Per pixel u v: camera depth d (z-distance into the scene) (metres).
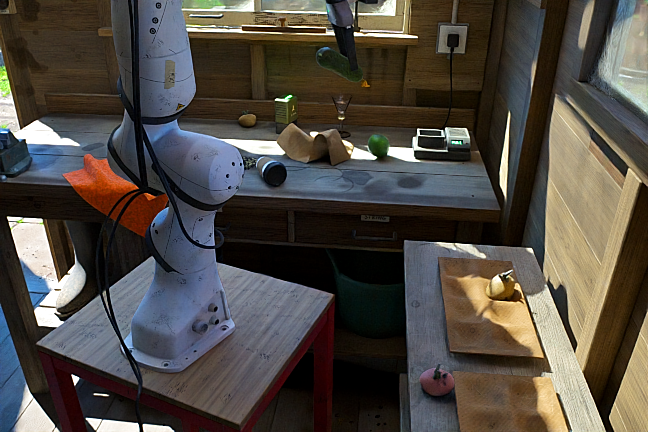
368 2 1.257
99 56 2.017
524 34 1.535
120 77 0.878
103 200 1.503
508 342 0.921
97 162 1.619
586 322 0.868
